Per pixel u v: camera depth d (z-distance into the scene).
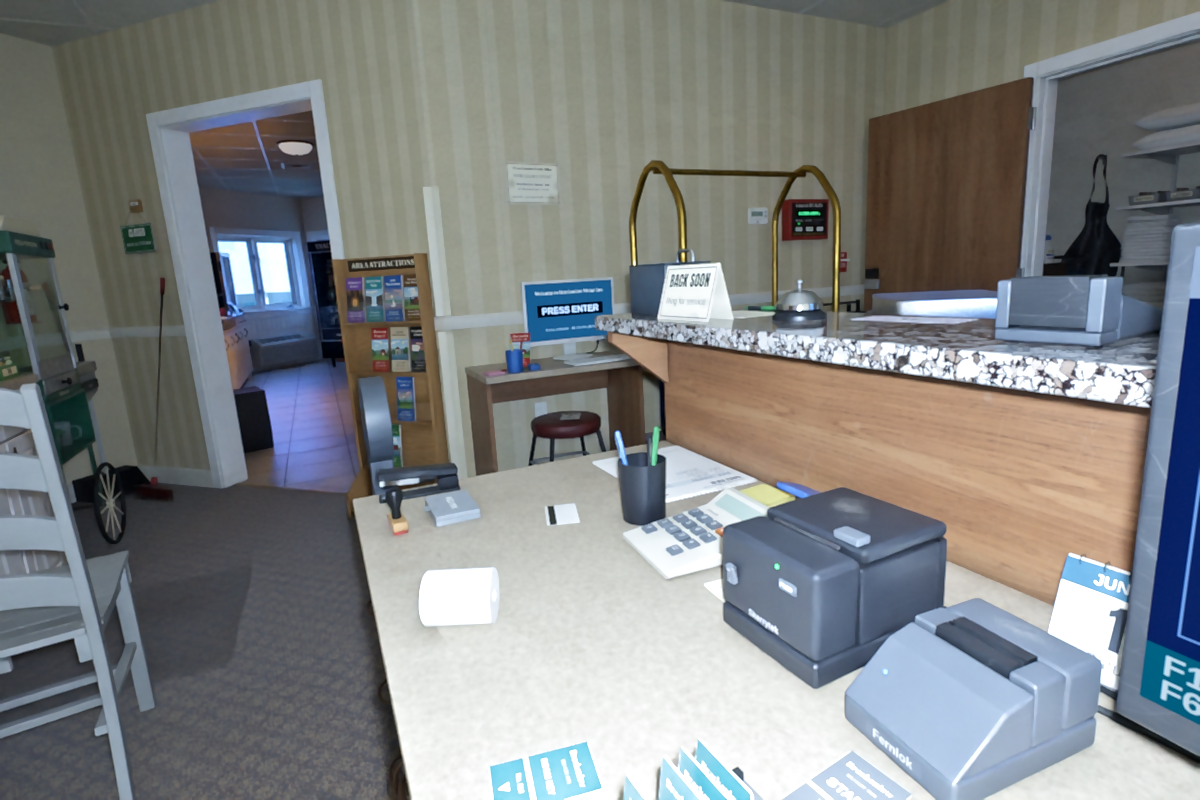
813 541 0.618
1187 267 0.336
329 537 2.893
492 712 0.574
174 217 3.411
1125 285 3.938
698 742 0.408
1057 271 4.050
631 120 3.228
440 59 2.783
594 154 3.167
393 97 2.822
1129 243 3.846
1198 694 0.355
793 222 3.703
